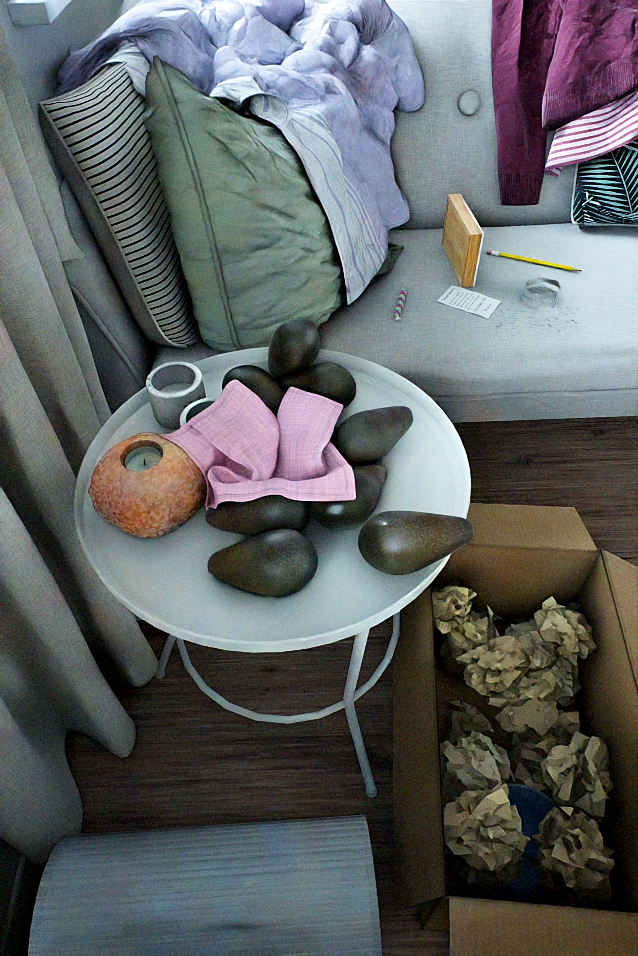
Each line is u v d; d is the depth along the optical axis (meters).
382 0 1.172
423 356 1.058
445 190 1.312
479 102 1.275
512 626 1.065
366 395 0.859
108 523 0.728
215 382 0.887
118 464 0.670
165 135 0.853
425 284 1.170
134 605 0.628
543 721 0.977
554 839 0.851
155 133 0.858
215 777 1.025
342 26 1.141
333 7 1.141
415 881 0.767
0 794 0.745
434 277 1.182
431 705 0.849
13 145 0.692
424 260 1.223
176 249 1.045
